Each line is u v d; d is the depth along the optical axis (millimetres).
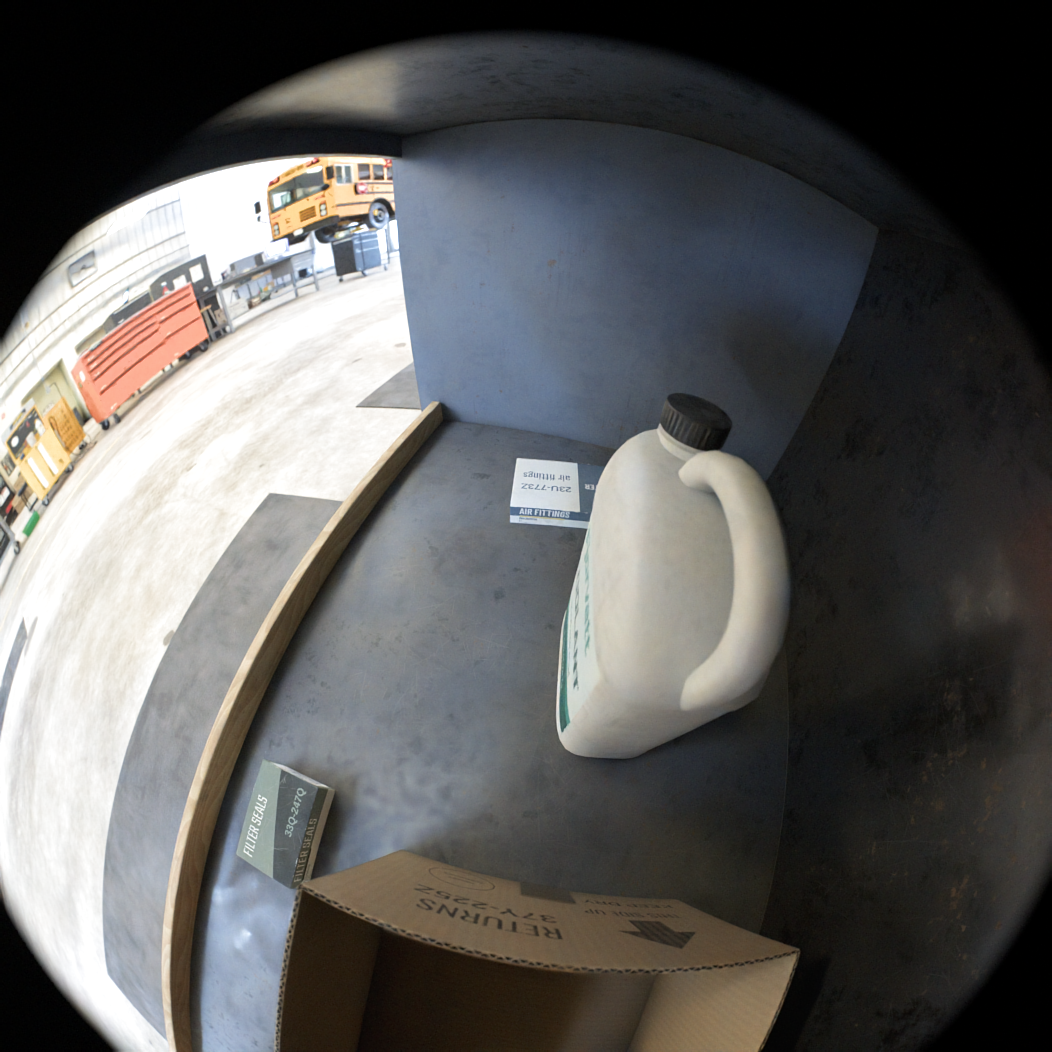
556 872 301
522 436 636
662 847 311
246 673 344
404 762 352
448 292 424
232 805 304
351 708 377
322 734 360
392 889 178
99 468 1275
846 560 315
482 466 585
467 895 212
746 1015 101
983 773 77
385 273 4021
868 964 88
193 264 1675
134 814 402
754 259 244
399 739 364
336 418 1078
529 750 364
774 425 463
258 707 368
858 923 130
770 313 306
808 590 394
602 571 199
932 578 173
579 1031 199
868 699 241
